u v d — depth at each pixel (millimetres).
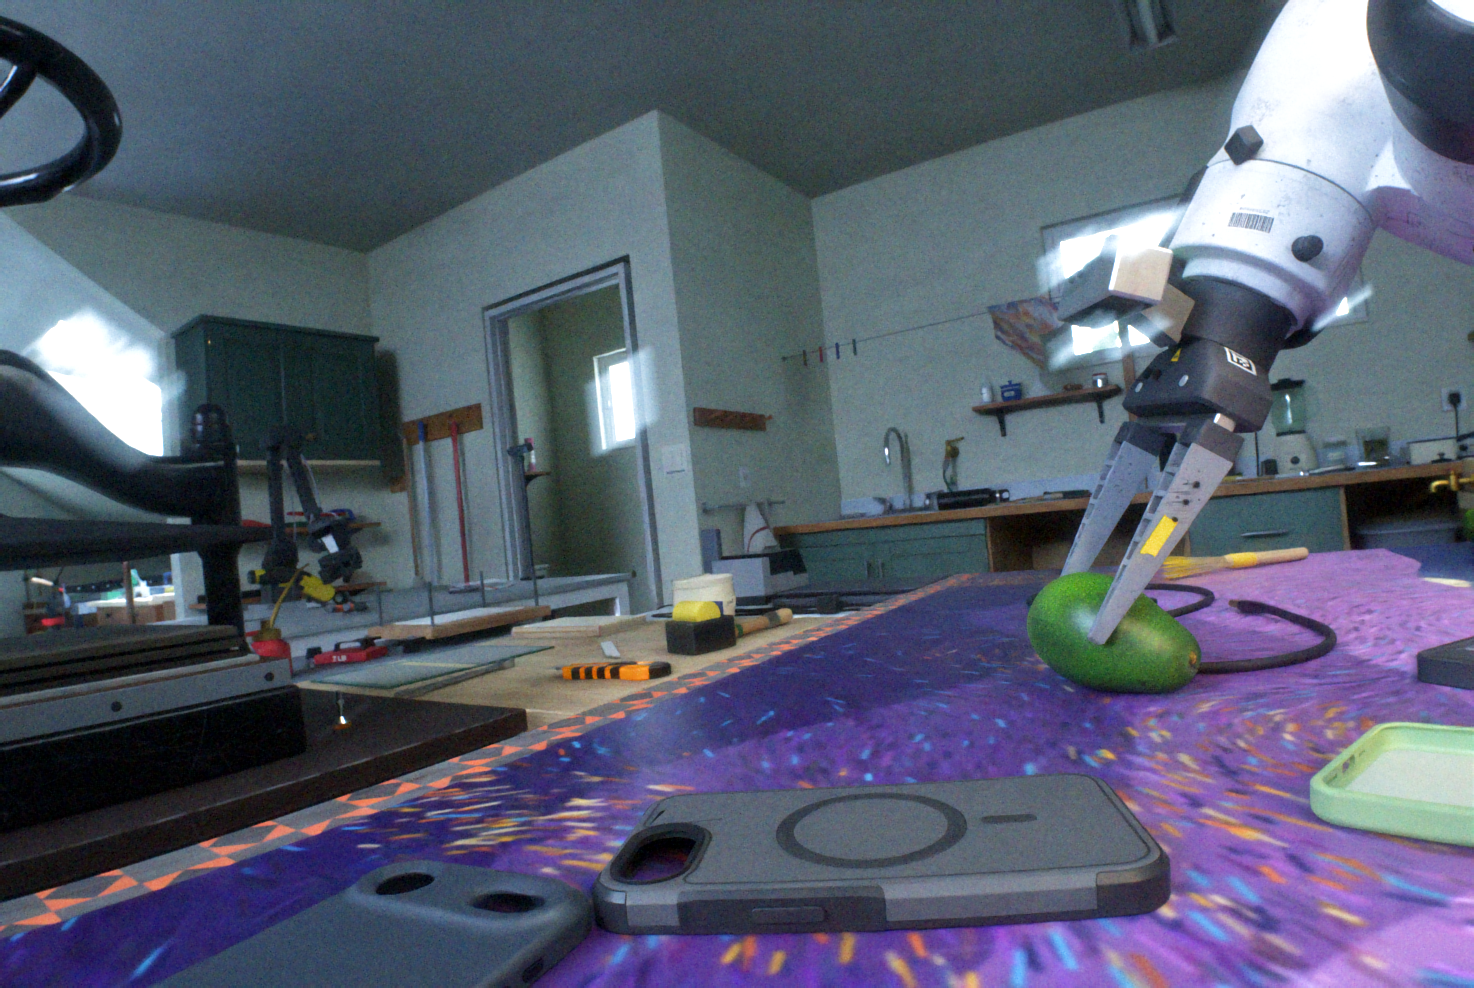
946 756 320
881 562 3131
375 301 4019
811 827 232
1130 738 314
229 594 779
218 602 773
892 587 1475
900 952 180
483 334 3556
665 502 3022
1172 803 244
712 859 216
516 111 2858
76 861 440
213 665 611
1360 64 319
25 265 2938
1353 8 321
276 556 2436
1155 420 405
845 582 1671
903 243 3753
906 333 3766
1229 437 332
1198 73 2948
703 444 3021
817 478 3788
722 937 195
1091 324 411
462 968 172
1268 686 359
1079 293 390
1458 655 315
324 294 3837
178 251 3244
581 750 385
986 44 2697
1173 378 371
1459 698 293
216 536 613
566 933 193
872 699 429
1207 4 2470
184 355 3157
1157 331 372
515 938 185
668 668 967
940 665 500
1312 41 331
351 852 271
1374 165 326
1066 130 3317
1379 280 2716
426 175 3272
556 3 2261
